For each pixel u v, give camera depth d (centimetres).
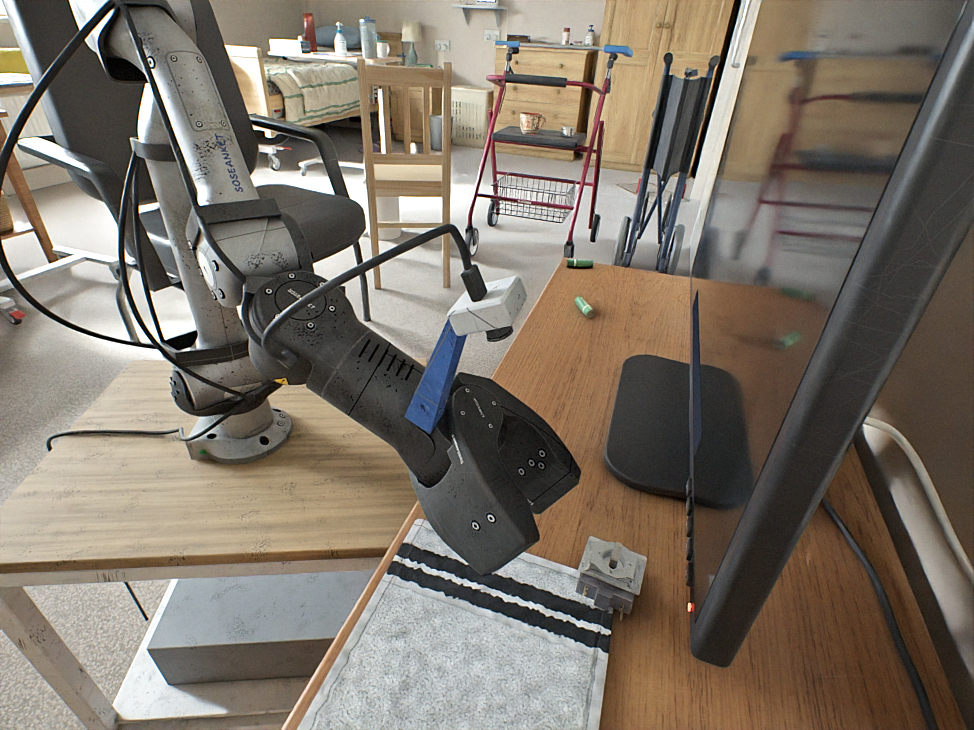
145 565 51.1
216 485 58.7
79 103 139.8
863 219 17.9
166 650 69.2
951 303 49.0
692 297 68.8
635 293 87.9
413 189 205.5
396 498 58.4
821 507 48.9
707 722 33.0
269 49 475.5
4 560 49.6
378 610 37.9
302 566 53.4
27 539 51.7
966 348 45.4
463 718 32.3
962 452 42.9
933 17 15.8
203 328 54.9
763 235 33.3
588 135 432.5
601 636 37.1
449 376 33.1
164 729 71.2
